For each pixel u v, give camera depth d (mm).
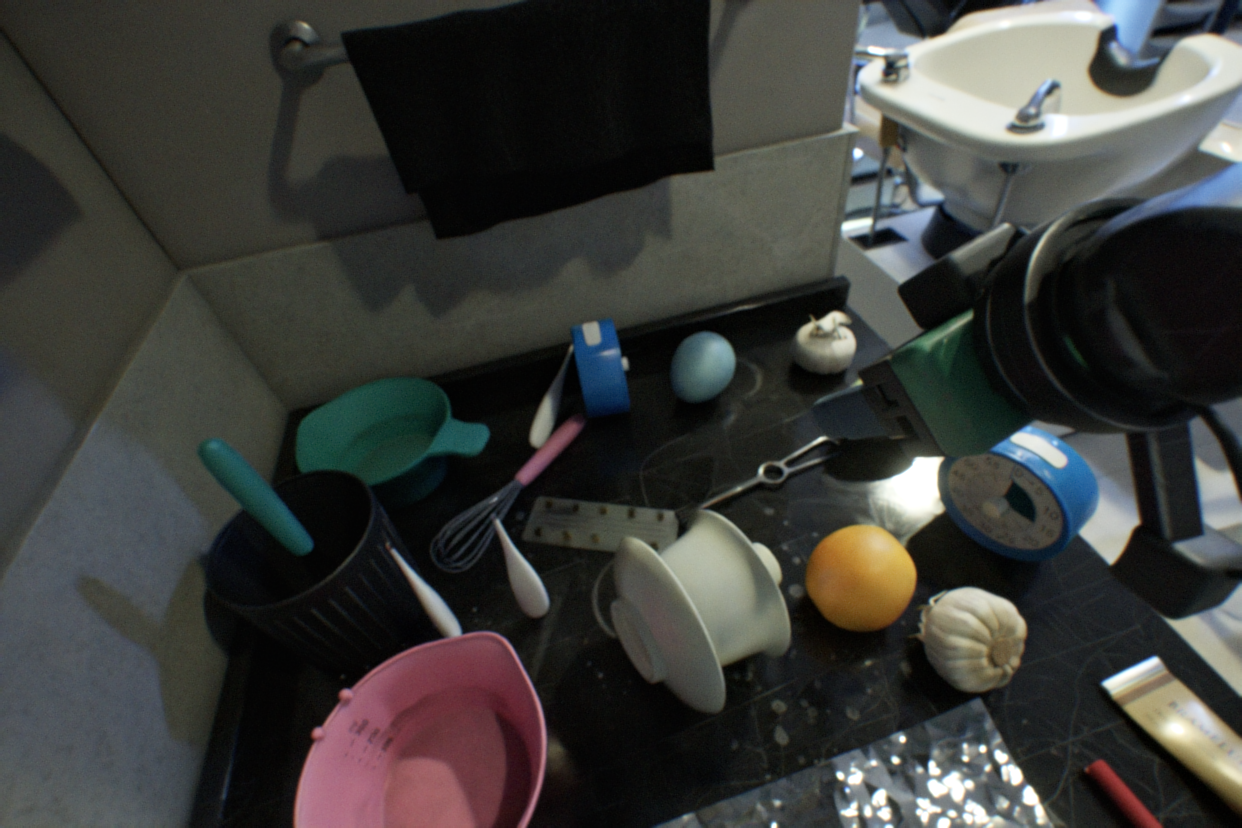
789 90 490
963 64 1167
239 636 389
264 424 514
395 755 346
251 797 340
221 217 441
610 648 387
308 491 396
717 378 513
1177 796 297
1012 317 134
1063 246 135
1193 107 793
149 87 376
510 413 566
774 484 465
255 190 435
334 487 397
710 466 491
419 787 334
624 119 419
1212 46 879
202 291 465
